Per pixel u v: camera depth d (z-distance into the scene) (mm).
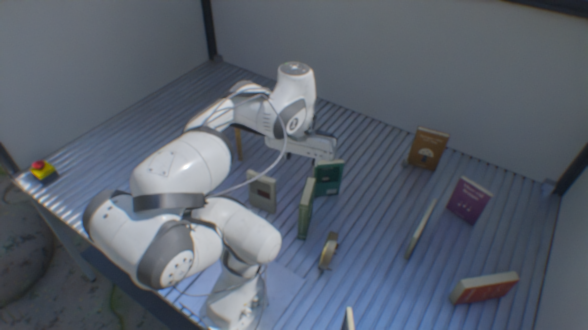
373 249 1316
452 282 1230
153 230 594
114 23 1643
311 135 980
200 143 654
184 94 1985
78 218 1399
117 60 1730
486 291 1139
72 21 1491
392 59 1607
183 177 613
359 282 1227
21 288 2021
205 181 646
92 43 1597
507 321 1147
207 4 1995
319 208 1452
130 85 1847
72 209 1429
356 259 1301
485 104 1492
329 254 1174
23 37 1370
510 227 1390
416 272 1255
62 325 1968
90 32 1570
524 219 1417
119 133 1750
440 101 1594
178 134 1749
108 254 614
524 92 1384
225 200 951
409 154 1589
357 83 1781
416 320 1139
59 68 1525
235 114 852
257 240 869
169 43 1941
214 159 656
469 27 1361
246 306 1090
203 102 1932
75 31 1517
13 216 2130
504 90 1420
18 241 2052
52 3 1403
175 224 602
